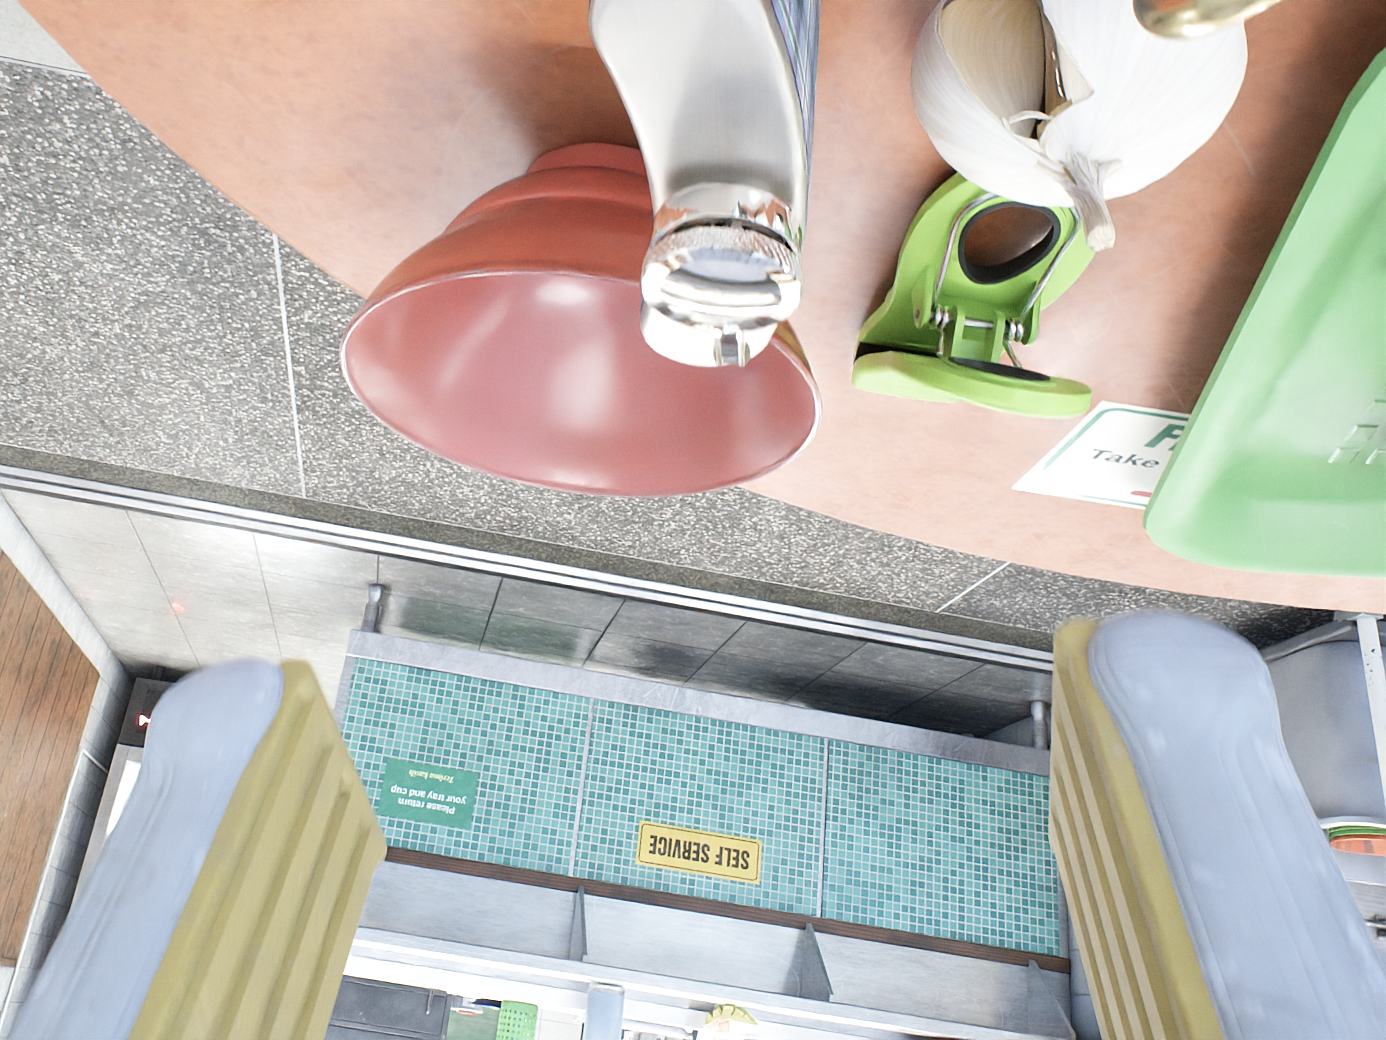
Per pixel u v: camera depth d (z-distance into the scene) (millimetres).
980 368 333
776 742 3185
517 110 323
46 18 317
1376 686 2194
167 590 3585
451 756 3068
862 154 320
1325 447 407
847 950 3007
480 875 2961
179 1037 82
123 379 2340
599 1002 2730
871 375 369
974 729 3700
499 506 2646
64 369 2338
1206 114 241
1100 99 235
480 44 303
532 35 298
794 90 158
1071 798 92
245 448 2557
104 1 308
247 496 2806
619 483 374
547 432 375
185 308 2058
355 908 110
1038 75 254
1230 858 75
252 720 100
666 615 3146
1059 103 247
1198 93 236
